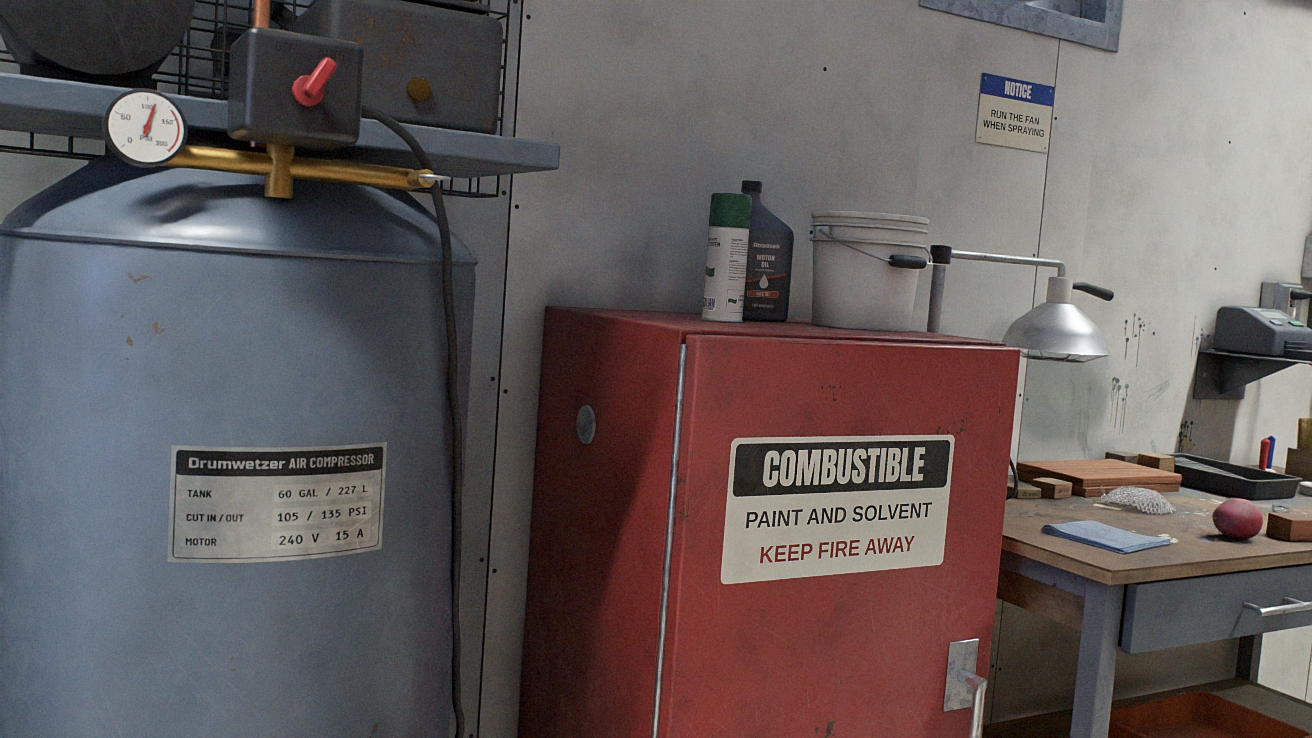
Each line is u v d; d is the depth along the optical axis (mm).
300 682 1089
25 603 1073
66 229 1033
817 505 1569
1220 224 2708
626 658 1584
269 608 1067
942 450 1672
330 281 1062
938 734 1734
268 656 1071
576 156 1871
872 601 1639
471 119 1264
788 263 1875
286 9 1415
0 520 1100
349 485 1098
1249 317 2630
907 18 2177
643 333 1561
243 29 1513
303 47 969
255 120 956
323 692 1105
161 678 1046
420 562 1188
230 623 1054
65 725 1060
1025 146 2363
